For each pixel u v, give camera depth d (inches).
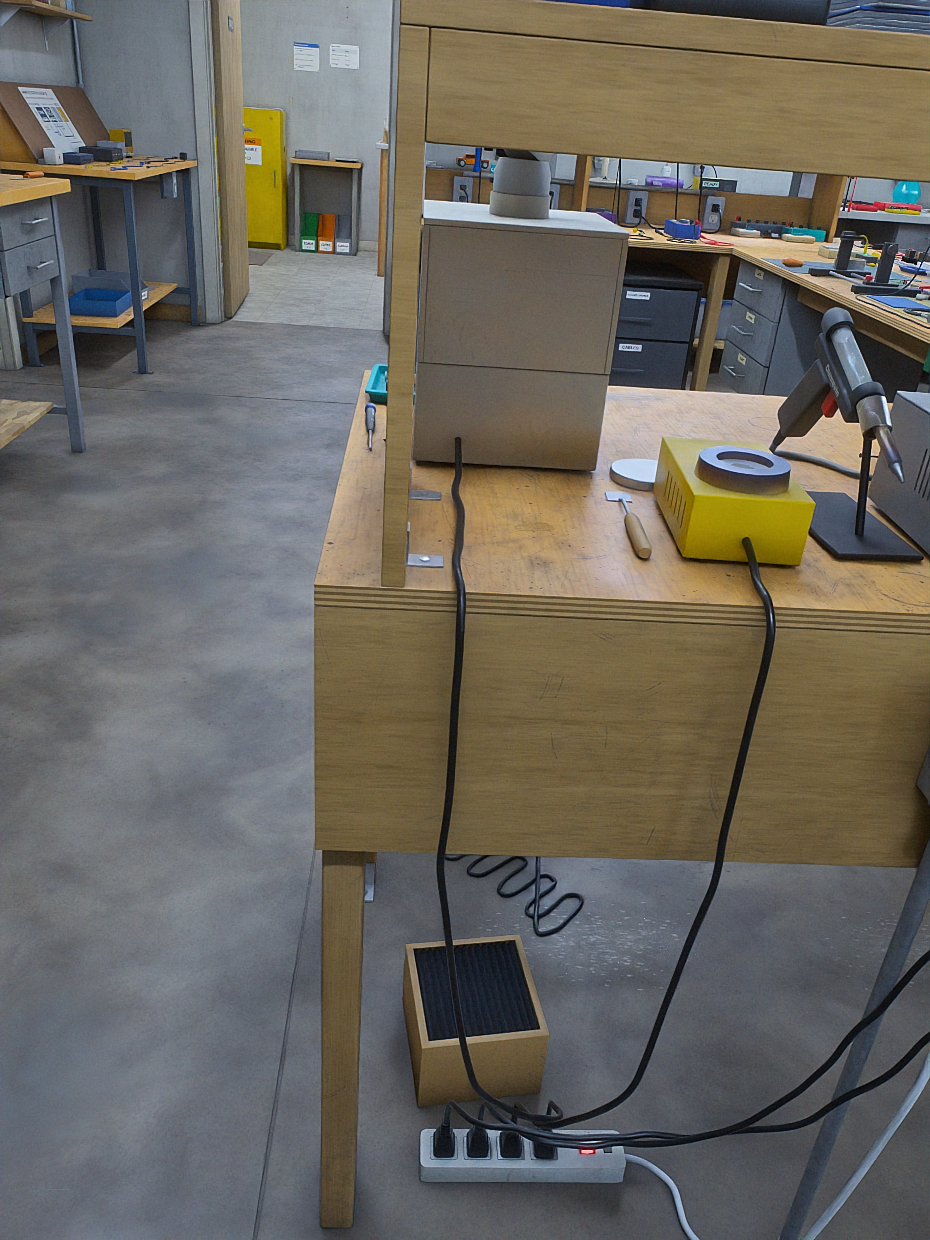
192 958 58.13
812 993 59.32
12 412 127.52
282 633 94.44
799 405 37.99
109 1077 50.79
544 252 34.86
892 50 22.52
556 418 37.75
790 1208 47.31
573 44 22.18
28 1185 45.58
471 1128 47.26
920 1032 57.33
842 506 36.94
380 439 41.18
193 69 197.25
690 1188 47.80
